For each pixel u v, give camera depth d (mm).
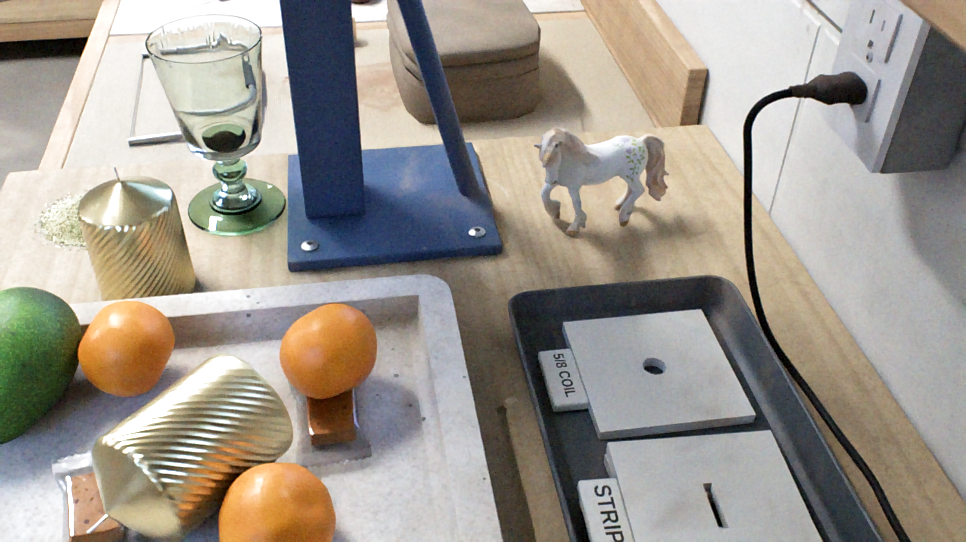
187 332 615
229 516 457
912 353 606
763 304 699
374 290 628
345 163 729
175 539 469
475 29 961
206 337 617
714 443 567
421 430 561
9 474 530
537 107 1010
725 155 863
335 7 648
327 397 545
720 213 791
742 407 601
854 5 546
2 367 521
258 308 613
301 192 788
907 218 599
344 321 538
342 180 739
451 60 926
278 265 727
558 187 818
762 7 775
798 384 631
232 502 459
